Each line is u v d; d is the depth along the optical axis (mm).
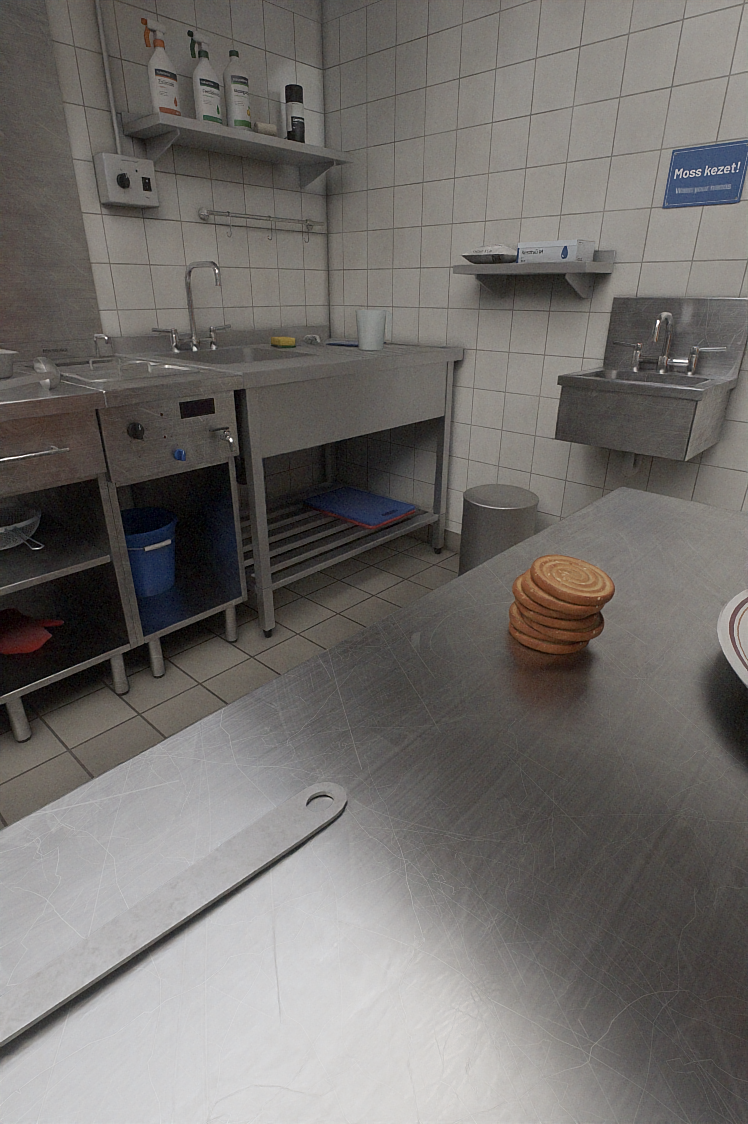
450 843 261
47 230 1914
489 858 255
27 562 1599
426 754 311
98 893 239
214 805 280
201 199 2256
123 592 1686
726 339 1788
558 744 318
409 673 377
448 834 266
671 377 1847
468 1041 193
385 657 393
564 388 1846
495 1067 186
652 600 466
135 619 1739
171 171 2147
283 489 2964
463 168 2194
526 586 393
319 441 2007
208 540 2057
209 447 1724
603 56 1794
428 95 2201
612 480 2170
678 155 1739
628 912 233
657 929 226
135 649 2029
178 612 1914
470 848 259
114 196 1969
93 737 1631
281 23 2290
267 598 2029
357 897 238
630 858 255
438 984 208
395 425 2272
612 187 1883
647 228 1852
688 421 1637
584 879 246
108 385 1489
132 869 249
